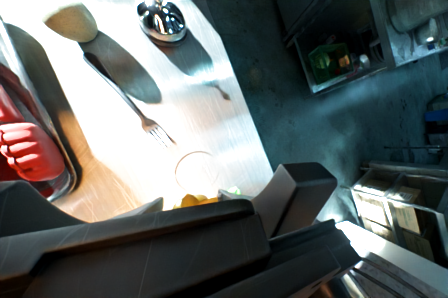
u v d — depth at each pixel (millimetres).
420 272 1091
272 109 1467
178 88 304
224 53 355
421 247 1447
